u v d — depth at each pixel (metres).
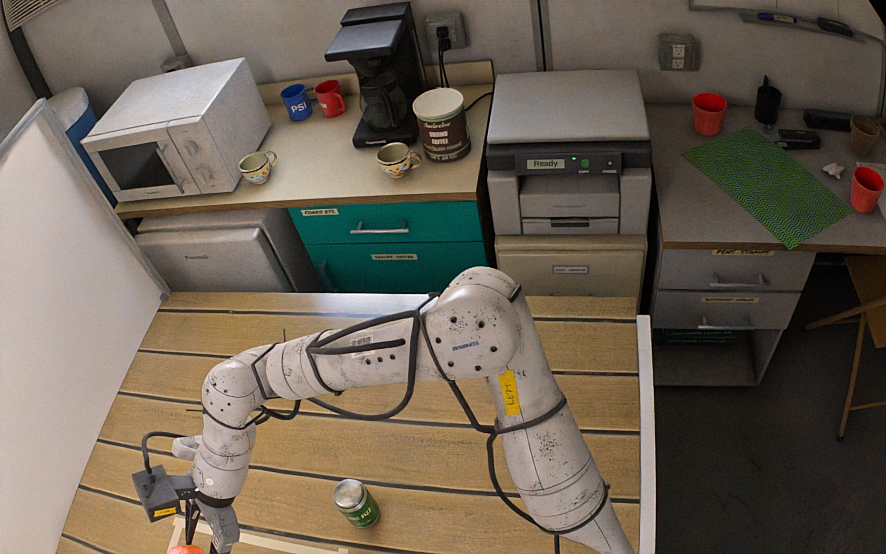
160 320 1.624
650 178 1.393
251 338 1.513
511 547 1.061
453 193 1.523
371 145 1.699
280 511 1.192
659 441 1.912
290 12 1.738
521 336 0.585
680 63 1.591
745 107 1.699
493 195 1.525
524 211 1.550
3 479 1.061
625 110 1.439
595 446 1.157
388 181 1.598
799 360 1.972
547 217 1.558
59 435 1.263
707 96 1.625
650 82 1.729
